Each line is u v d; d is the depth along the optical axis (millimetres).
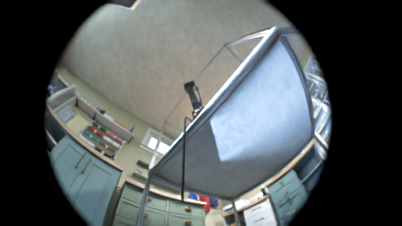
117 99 2223
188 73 1986
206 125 560
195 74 1996
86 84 1926
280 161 784
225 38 1608
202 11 1333
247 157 705
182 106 2343
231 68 1911
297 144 680
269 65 388
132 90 2133
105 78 1943
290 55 329
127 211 676
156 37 1606
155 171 722
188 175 800
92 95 1884
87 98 1723
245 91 463
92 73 1836
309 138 651
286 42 283
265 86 444
